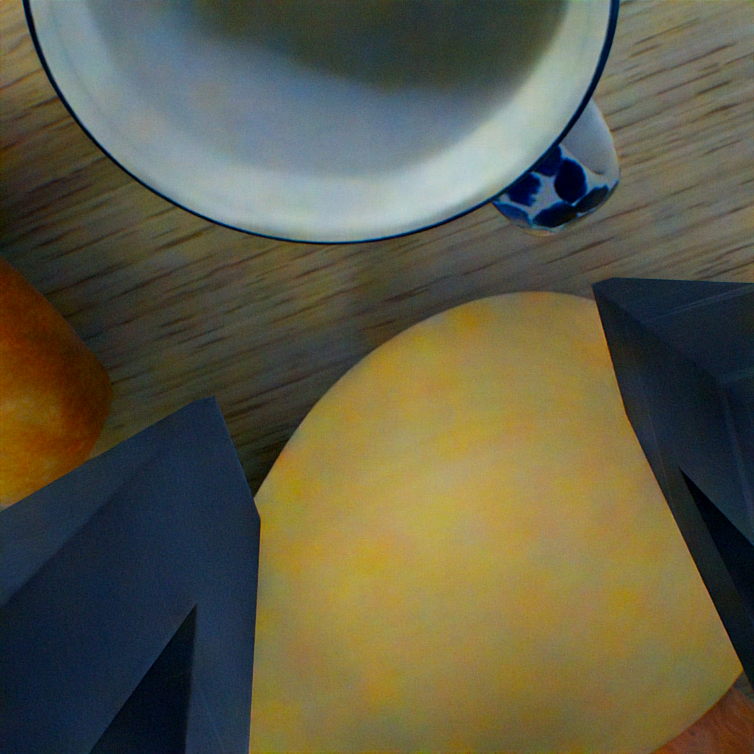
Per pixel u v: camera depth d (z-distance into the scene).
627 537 0.346
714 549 0.105
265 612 0.379
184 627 0.112
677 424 0.104
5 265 0.382
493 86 0.302
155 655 0.104
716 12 0.366
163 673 0.110
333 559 0.359
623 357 0.119
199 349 0.426
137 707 0.108
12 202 0.402
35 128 0.389
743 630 0.104
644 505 0.352
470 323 0.368
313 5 0.339
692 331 0.099
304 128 0.314
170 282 0.414
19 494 0.390
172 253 0.409
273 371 0.429
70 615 0.094
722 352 0.092
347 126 0.314
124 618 0.101
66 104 0.286
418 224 0.297
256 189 0.301
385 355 0.376
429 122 0.308
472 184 0.295
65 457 0.393
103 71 0.289
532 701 0.350
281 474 0.382
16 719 0.085
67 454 0.393
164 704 0.108
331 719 0.374
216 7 0.326
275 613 0.375
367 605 0.354
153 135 0.296
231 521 0.123
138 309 0.419
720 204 0.395
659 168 0.390
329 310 0.417
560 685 0.348
